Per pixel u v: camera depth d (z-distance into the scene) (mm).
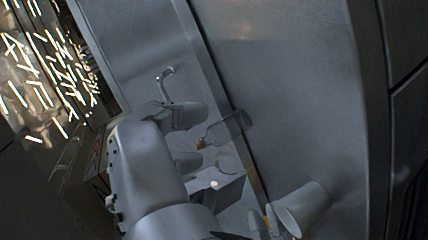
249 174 500
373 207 222
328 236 340
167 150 148
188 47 392
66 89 6158
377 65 165
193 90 447
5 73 3323
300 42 199
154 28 413
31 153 3142
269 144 381
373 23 153
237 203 591
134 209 115
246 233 665
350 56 157
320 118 228
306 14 174
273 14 210
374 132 184
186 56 407
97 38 550
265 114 339
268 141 379
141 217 112
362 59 156
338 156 229
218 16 309
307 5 168
